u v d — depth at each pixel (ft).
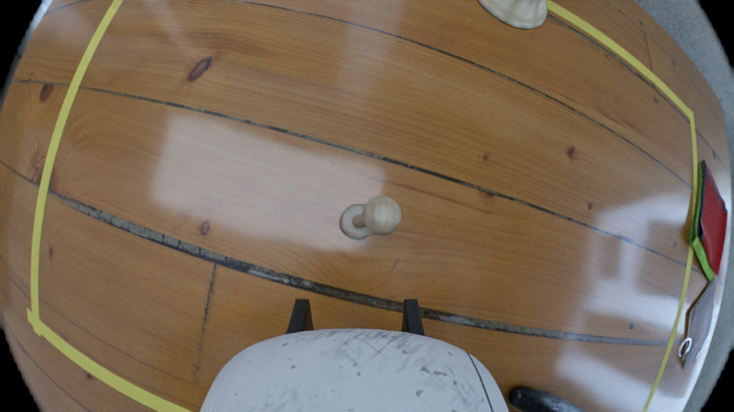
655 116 0.814
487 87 0.723
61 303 0.550
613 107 0.781
